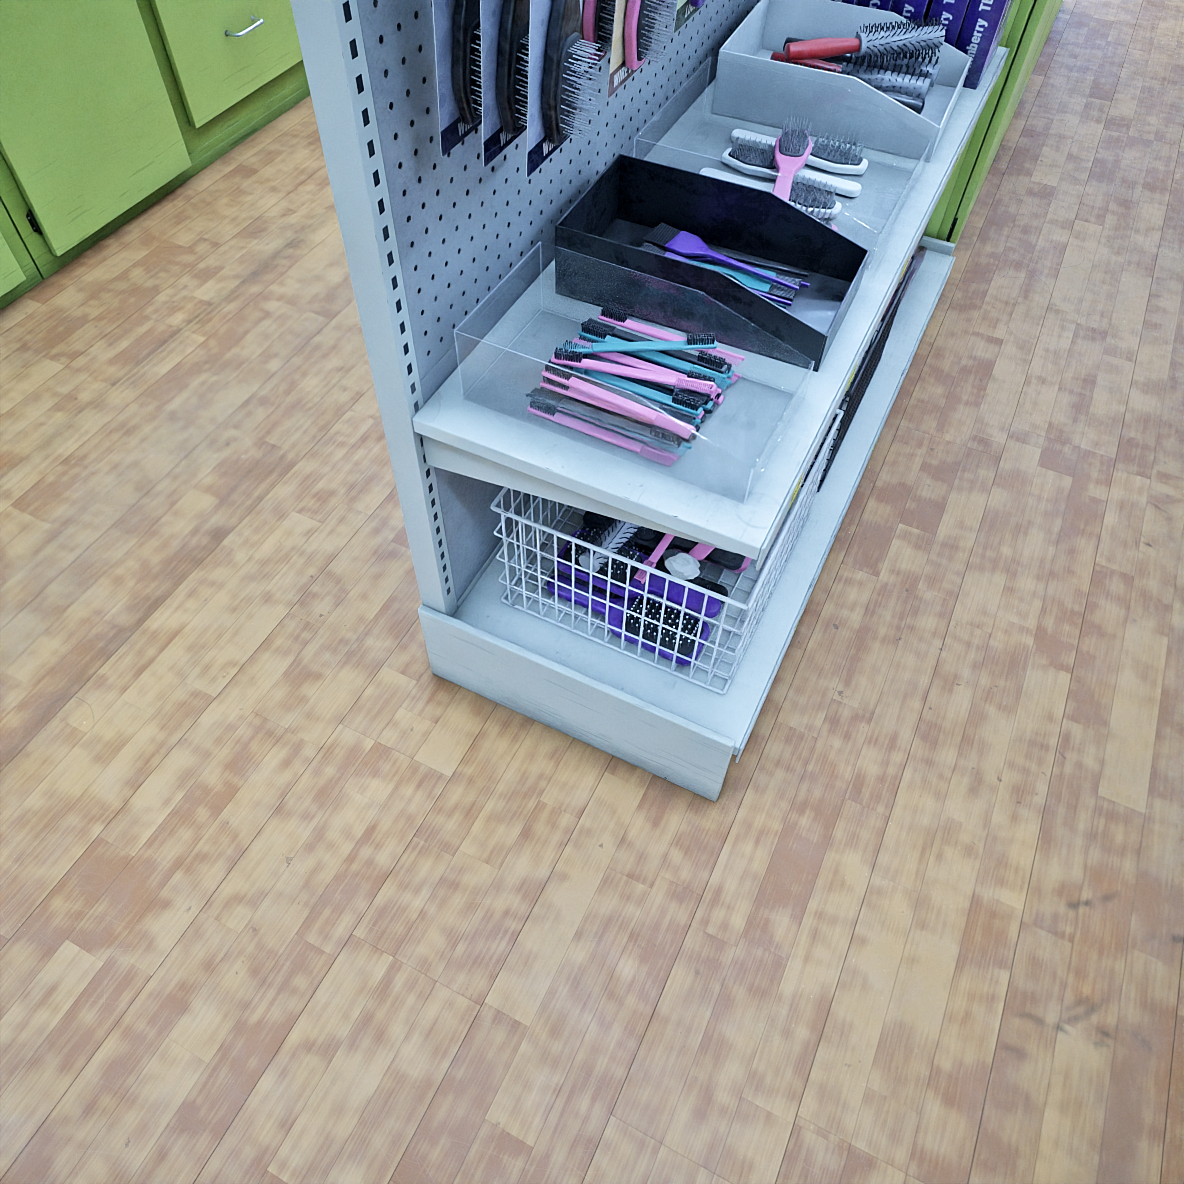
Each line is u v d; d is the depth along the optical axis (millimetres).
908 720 1358
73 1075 1066
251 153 2316
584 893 1199
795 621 1280
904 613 1475
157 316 1916
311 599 1480
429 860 1223
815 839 1246
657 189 1139
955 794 1288
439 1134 1034
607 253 1027
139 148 2060
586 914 1183
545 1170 1014
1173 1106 1058
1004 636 1450
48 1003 1112
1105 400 1788
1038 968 1148
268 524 1575
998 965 1150
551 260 1147
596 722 1263
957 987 1134
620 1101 1055
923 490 1639
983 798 1285
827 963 1149
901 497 1628
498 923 1175
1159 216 2183
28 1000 1114
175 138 2137
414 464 1027
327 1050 1084
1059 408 1773
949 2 1361
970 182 1763
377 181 771
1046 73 2626
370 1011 1110
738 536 876
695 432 951
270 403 1759
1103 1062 1085
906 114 1262
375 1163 1016
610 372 948
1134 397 1794
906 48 1346
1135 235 2133
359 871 1214
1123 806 1279
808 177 1242
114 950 1150
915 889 1206
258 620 1455
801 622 1463
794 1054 1087
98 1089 1057
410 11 731
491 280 1022
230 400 1763
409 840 1240
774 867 1222
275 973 1136
